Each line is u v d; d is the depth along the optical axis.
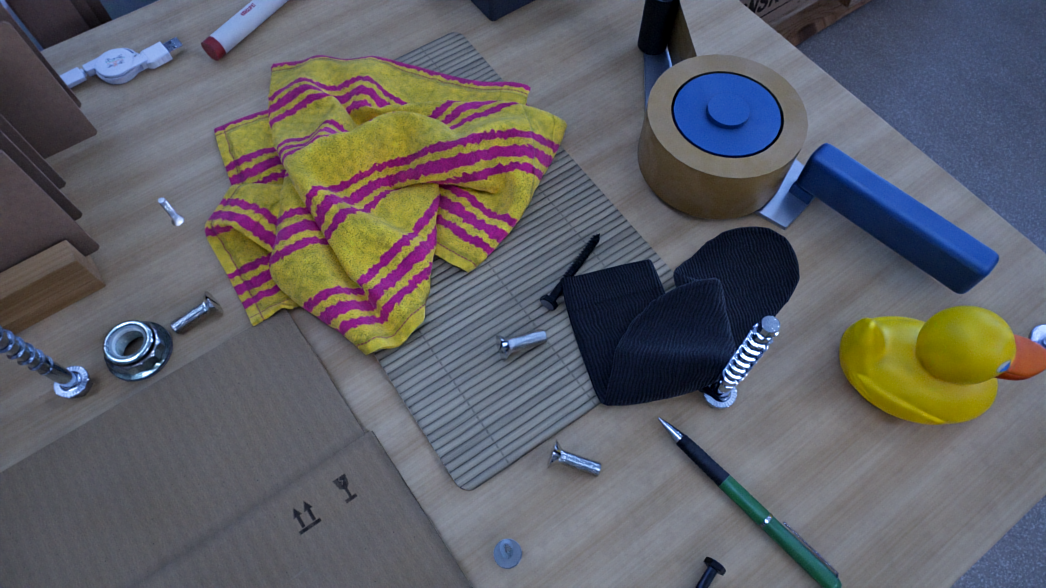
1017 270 0.482
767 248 0.486
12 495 0.403
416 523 0.398
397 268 0.458
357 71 0.532
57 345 0.453
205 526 0.396
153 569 0.386
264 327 0.451
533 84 0.555
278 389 0.433
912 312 0.468
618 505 0.410
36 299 0.444
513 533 0.403
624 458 0.422
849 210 0.475
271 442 0.418
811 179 0.481
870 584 0.392
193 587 0.382
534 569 0.394
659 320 0.451
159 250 0.485
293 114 0.518
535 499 0.411
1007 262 0.485
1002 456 0.425
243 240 0.485
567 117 0.540
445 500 0.411
